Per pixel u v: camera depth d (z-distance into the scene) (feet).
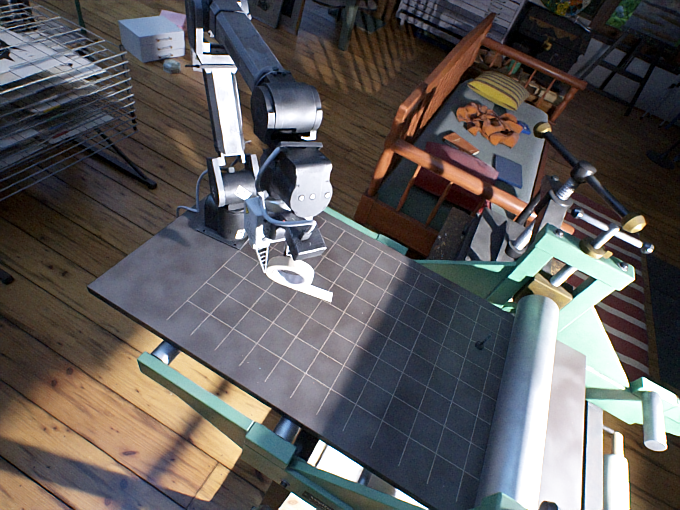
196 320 2.269
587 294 2.630
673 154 13.376
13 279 4.981
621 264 2.440
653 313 7.742
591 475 2.826
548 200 3.520
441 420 2.251
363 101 10.343
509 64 10.579
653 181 11.627
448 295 2.877
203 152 7.495
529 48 14.329
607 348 2.855
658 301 8.016
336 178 7.997
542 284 2.712
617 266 2.443
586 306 2.689
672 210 10.749
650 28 12.961
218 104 2.225
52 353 4.596
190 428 4.455
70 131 5.143
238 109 2.308
